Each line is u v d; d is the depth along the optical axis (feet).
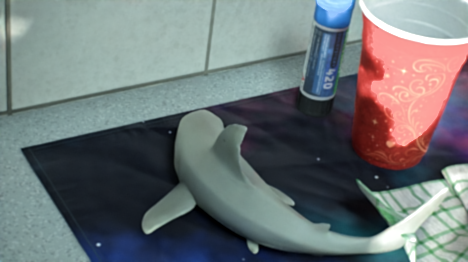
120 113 2.180
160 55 2.262
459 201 2.051
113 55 2.192
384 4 2.073
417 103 1.990
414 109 2.001
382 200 1.990
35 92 2.141
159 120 2.169
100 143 2.074
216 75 2.358
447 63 1.932
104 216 1.885
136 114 2.184
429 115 2.025
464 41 1.886
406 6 2.094
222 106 2.244
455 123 2.303
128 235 1.849
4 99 2.109
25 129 2.090
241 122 2.200
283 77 2.387
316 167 2.096
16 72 2.085
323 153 2.141
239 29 2.342
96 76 2.202
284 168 2.079
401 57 1.923
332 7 2.085
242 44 2.375
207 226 1.897
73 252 1.800
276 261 1.839
